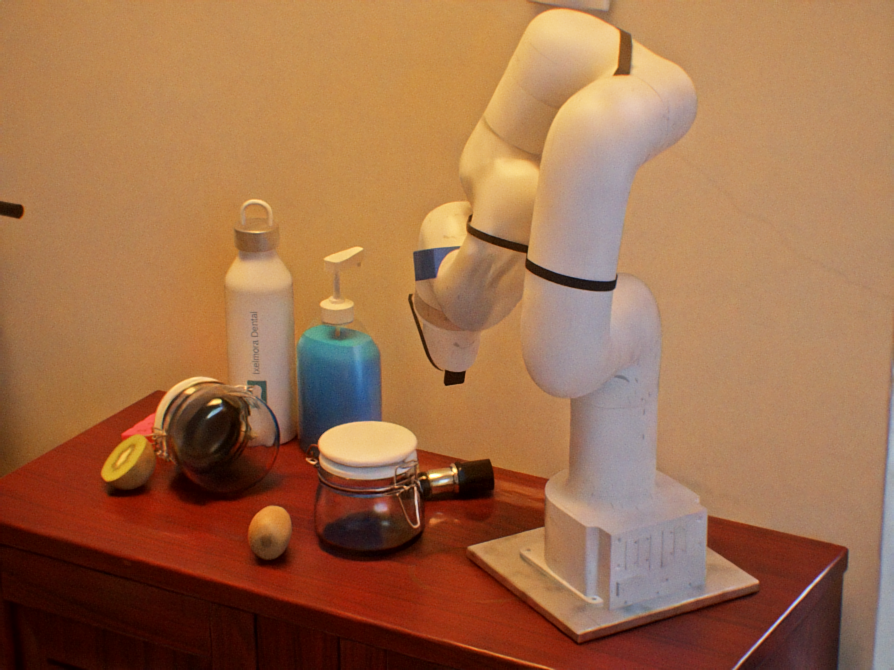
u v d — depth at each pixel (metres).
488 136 2.061
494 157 2.057
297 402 2.552
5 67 2.605
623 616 2.094
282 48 2.409
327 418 2.417
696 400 2.299
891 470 2.234
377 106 2.374
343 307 2.387
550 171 1.931
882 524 2.243
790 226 2.187
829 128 2.135
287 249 2.491
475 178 2.065
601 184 1.913
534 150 2.050
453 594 2.161
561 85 2.012
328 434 2.245
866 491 2.238
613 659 2.046
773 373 2.246
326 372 2.398
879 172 2.125
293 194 2.463
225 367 2.587
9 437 2.790
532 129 2.038
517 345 2.384
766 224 2.199
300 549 2.250
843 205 2.153
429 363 2.446
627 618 2.092
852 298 2.179
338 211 2.441
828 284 2.187
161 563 2.225
